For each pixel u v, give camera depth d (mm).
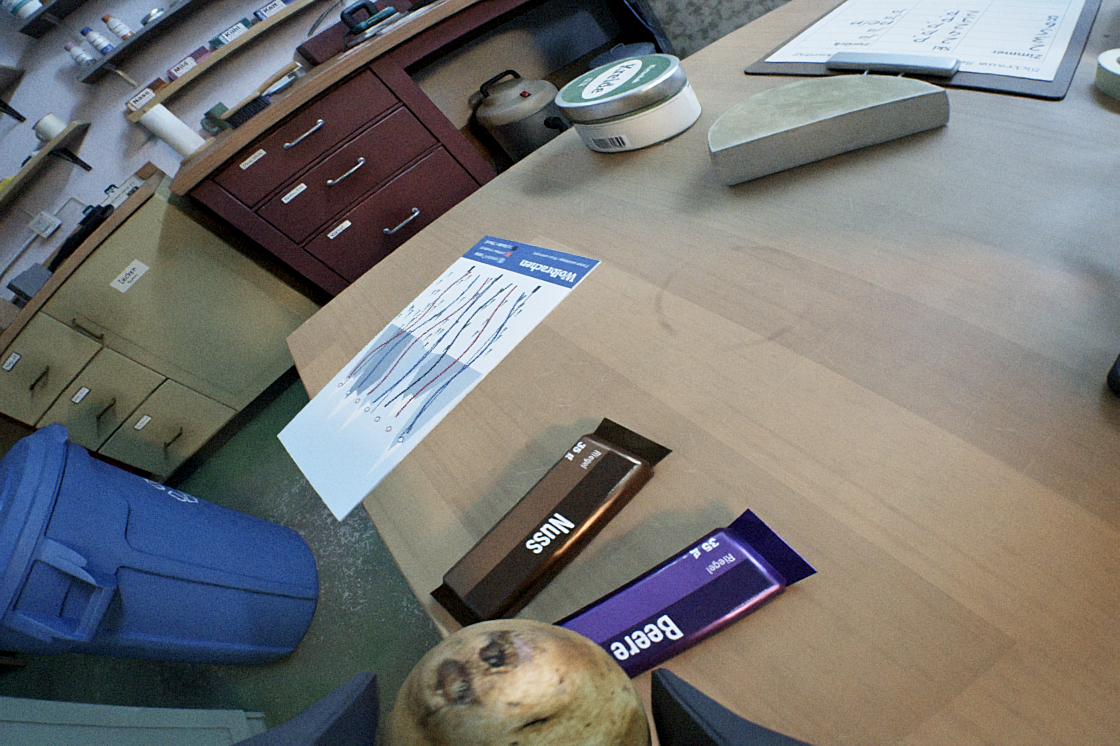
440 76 1750
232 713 861
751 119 259
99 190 1356
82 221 1147
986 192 194
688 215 273
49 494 659
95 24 1040
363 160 1278
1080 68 207
